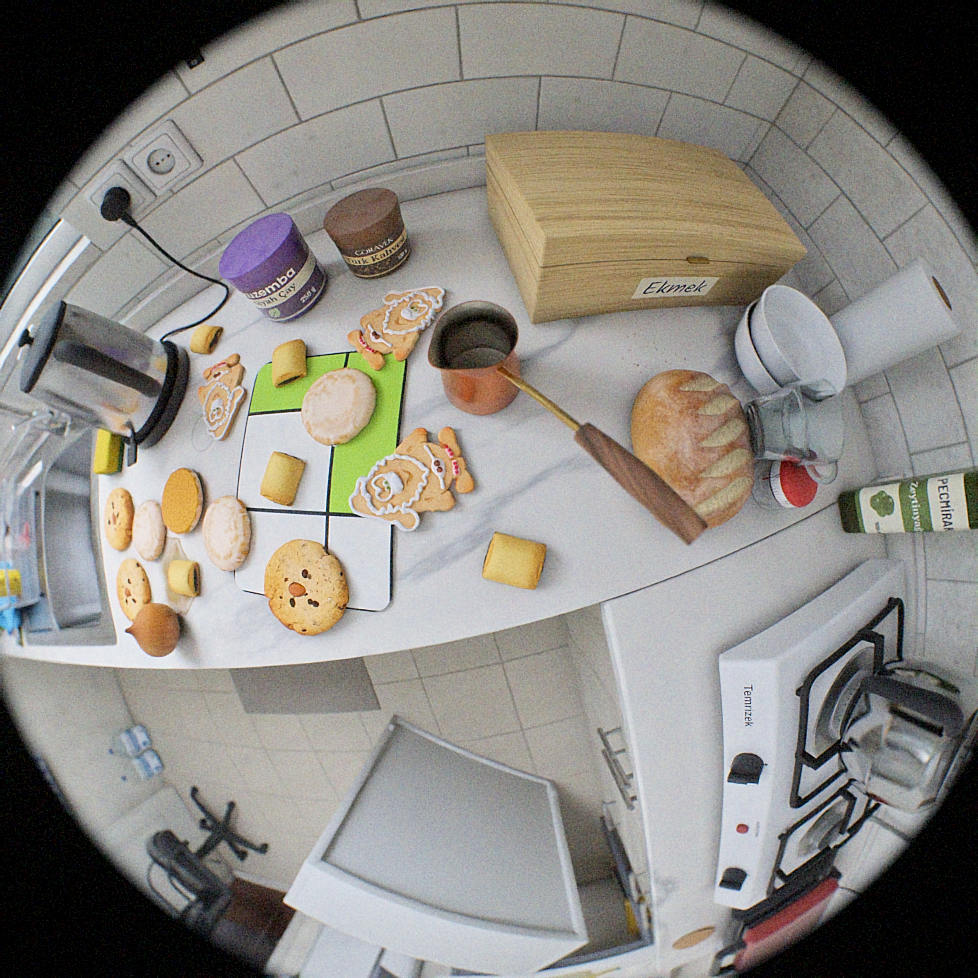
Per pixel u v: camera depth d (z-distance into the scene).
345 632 0.296
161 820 0.732
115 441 0.298
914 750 0.085
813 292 0.341
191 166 0.163
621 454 0.184
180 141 0.126
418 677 1.138
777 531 0.308
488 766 1.059
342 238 0.261
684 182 0.221
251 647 0.291
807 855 0.175
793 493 0.253
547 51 0.164
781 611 0.296
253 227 0.239
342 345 0.329
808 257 0.317
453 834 0.651
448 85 0.201
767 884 0.171
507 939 0.332
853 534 0.306
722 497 0.243
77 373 0.163
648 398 0.275
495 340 0.304
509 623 0.298
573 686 1.135
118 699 1.001
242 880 0.894
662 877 0.248
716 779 0.272
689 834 0.260
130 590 0.281
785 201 0.296
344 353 0.324
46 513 0.313
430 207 0.355
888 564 0.242
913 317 0.143
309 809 1.037
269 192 0.267
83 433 0.325
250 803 1.020
